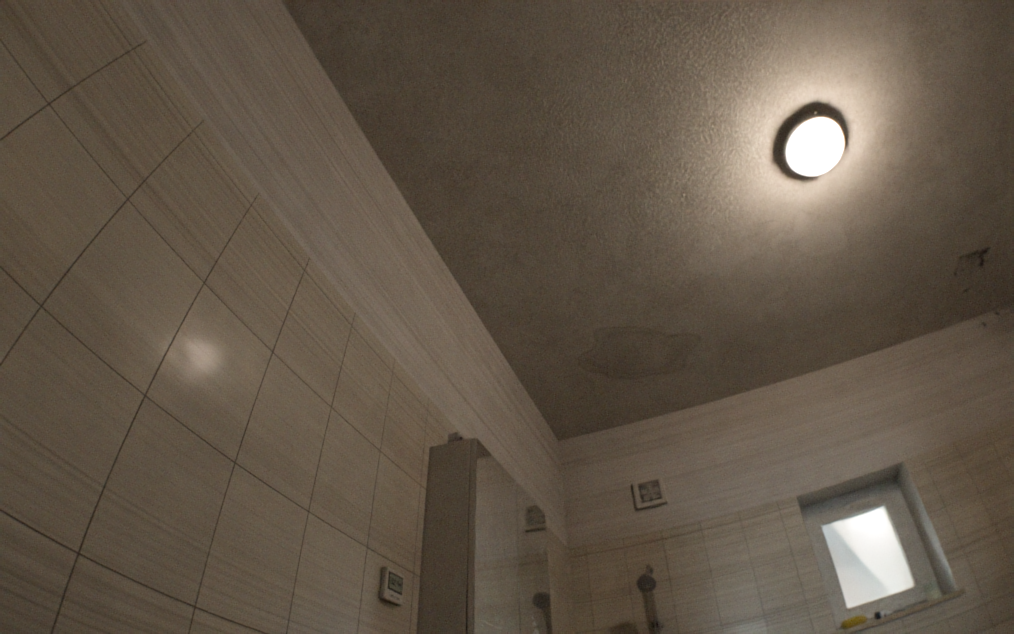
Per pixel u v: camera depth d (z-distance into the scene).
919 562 1.913
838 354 2.557
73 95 0.606
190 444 0.705
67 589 0.440
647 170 1.778
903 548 1.994
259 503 0.803
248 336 0.904
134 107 0.730
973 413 2.073
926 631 1.584
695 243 2.014
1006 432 1.918
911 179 1.764
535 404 2.766
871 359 2.542
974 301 2.285
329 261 1.262
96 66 0.654
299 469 0.931
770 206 1.883
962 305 2.306
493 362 2.300
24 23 0.516
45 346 0.512
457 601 1.121
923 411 2.219
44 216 0.541
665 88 1.556
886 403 2.345
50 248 0.544
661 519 2.479
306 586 0.835
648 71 1.516
